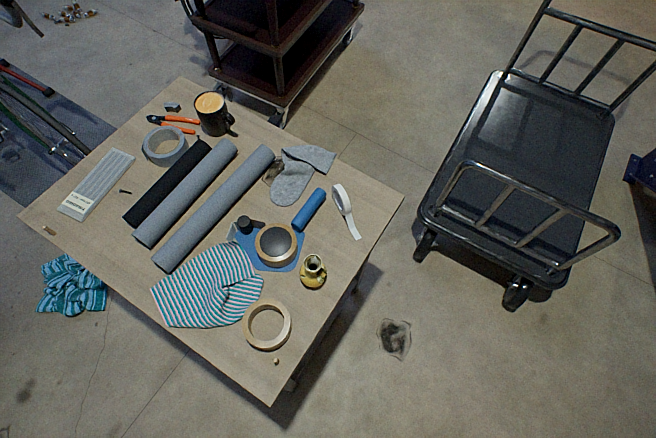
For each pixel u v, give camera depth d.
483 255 1.554
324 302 0.860
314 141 2.135
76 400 1.514
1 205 1.906
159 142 1.046
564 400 1.555
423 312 1.708
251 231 0.927
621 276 1.809
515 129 1.836
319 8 1.790
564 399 1.556
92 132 2.123
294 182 0.993
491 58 2.485
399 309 1.712
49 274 1.674
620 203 1.996
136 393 1.530
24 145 2.072
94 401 1.514
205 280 0.874
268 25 1.577
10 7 1.236
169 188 0.940
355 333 1.660
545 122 1.862
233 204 0.970
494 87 1.962
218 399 1.527
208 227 0.908
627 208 1.983
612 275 1.810
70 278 1.686
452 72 2.415
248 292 0.864
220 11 1.773
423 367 1.601
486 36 2.585
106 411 1.499
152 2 2.667
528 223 1.602
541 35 2.604
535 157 1.762
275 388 0.776
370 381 1.571
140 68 2.368
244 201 0.975
